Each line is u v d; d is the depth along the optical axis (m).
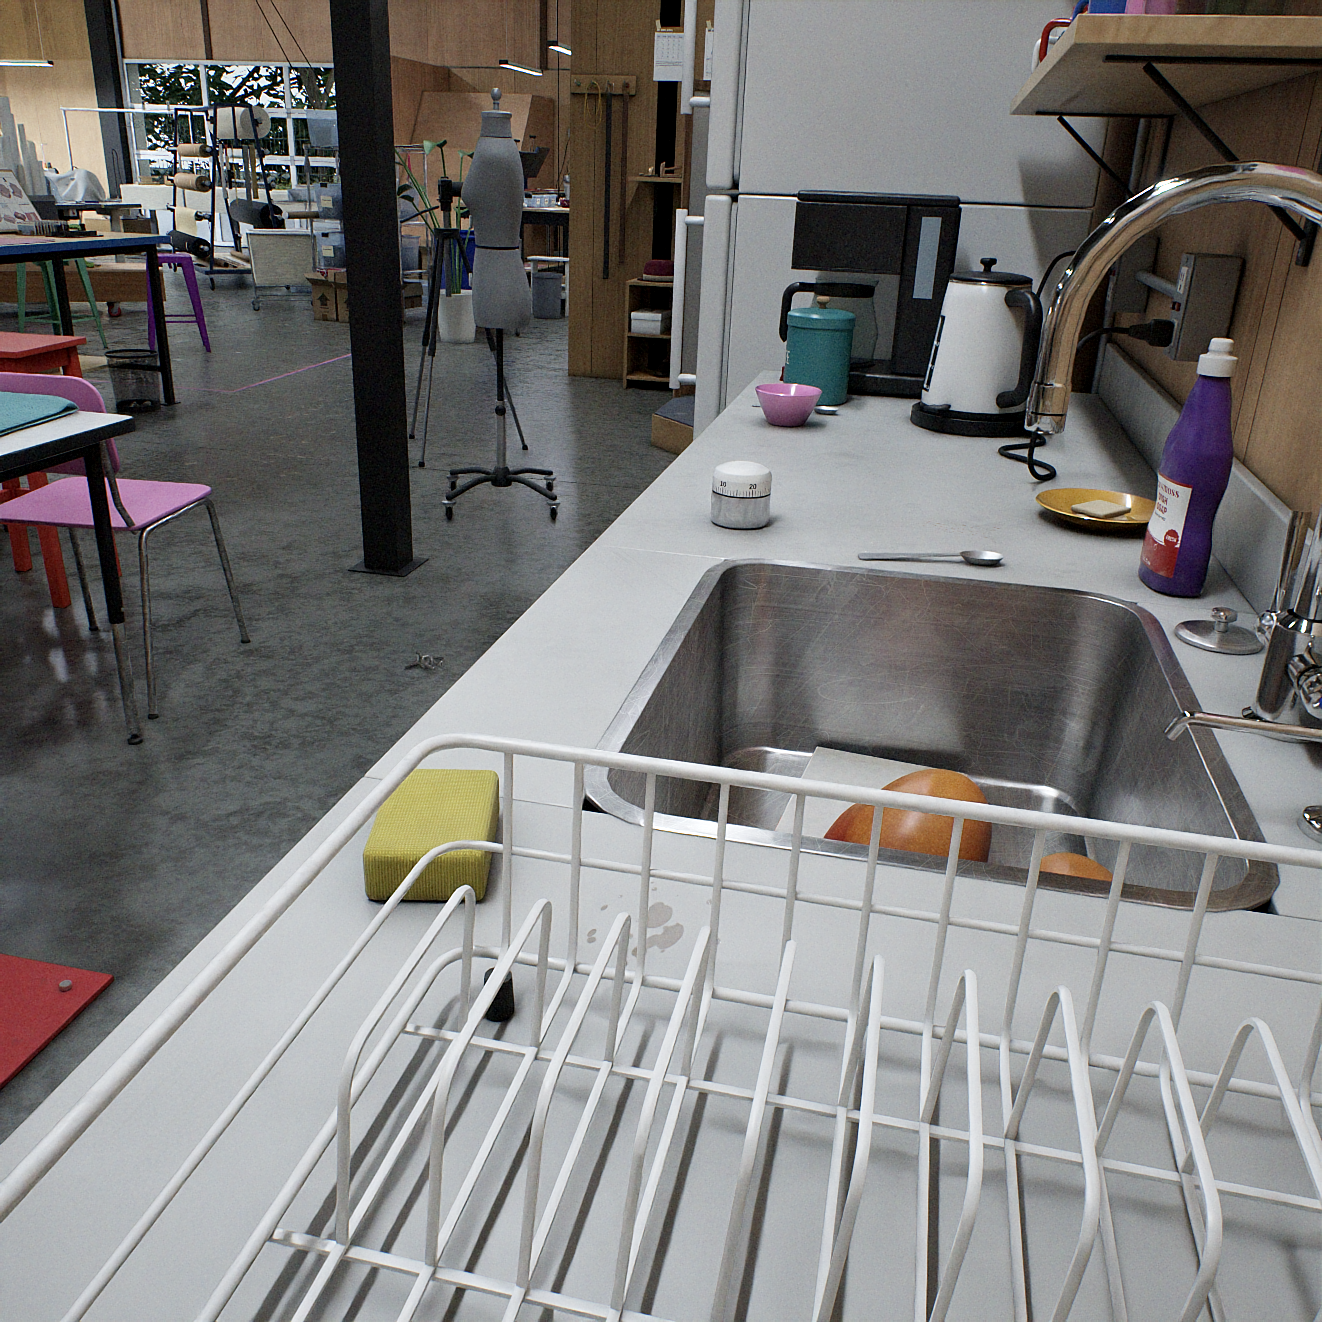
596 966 0.385
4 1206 0.259
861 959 0.470
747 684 1.147
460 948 0.510
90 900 2.115
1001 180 2.075
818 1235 0.408
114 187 17.150
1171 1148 0.451
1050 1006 0.397
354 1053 0.347
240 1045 0.485
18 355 3.169
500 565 3.976
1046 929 0.581
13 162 9.857
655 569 1.086
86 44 16.712
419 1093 0.463
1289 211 1.141
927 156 2.087
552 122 15.611
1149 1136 0.456
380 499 3.785
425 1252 0.363
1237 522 1.122
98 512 2.463
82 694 2.913
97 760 2.601
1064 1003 0.376
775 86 2.101
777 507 1.306
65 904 2.101
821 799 1.050
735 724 1.153
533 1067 0.479
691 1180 0.428
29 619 3.364
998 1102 0.470
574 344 7.596
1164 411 1.517
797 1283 0.390
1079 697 1.079
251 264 10.120
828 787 0.449
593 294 7.449
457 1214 0.383
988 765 1.126
